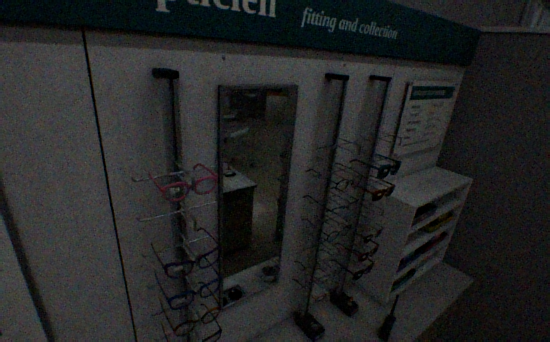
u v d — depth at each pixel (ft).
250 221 2.873
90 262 2.095
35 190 1.728
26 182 1.686
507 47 4.300
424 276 5.080
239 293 3.177
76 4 1.482
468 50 4.309
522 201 4.511
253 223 2.908
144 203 2.185
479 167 4.918
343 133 3.318
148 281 2.460
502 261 4.888
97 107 1.770
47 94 1.597
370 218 4.293
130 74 1.813
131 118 1.912
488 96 4.620
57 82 1.605
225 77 2.208
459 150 5.126
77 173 1.835
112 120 1.847
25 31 1.446
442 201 4.856
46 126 1.648
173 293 2.673
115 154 1.934
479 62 4.630
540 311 4.558
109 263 2.187
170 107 1.849
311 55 2.628
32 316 1.953
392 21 3.027
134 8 1.642
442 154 5.378
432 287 4.838
